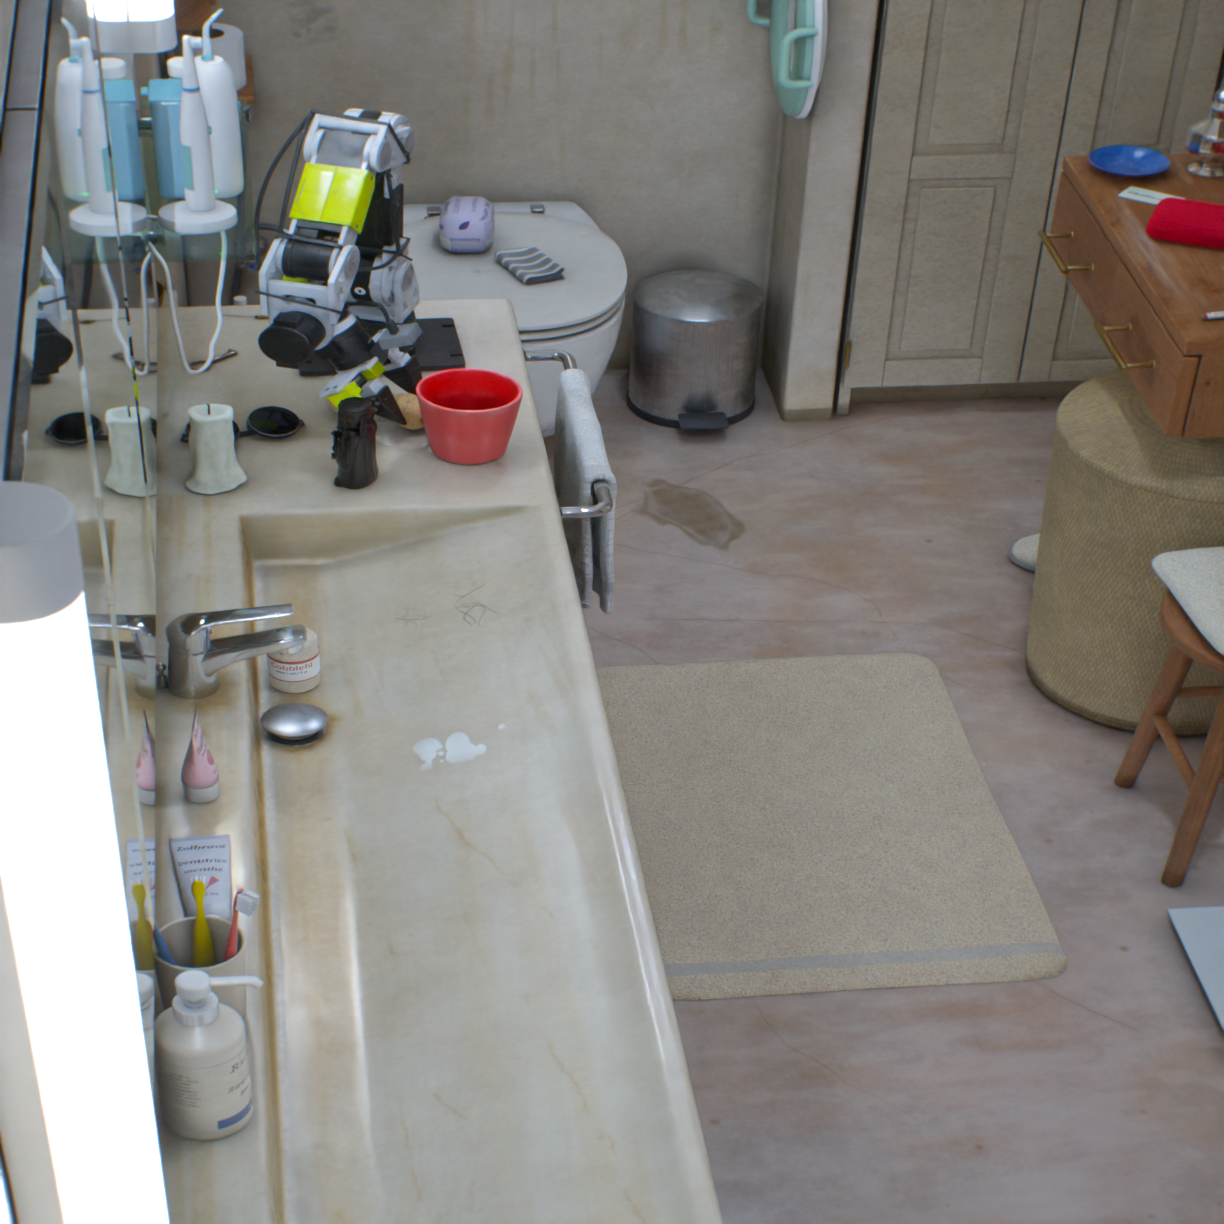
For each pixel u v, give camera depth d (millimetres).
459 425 3000
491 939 2437
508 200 4595
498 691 2737
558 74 4435
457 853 2546
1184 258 3602
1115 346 3575
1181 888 3686
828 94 4272
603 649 4128
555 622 2806
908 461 4622
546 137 4516
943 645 4160
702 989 3479
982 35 4223
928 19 4191
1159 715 3746
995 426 4730
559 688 2715
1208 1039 3436
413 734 2713
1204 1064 3398
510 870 2508
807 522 4449
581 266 4303
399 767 2675
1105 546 3763
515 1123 2246
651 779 3850
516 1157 2215
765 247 4717
